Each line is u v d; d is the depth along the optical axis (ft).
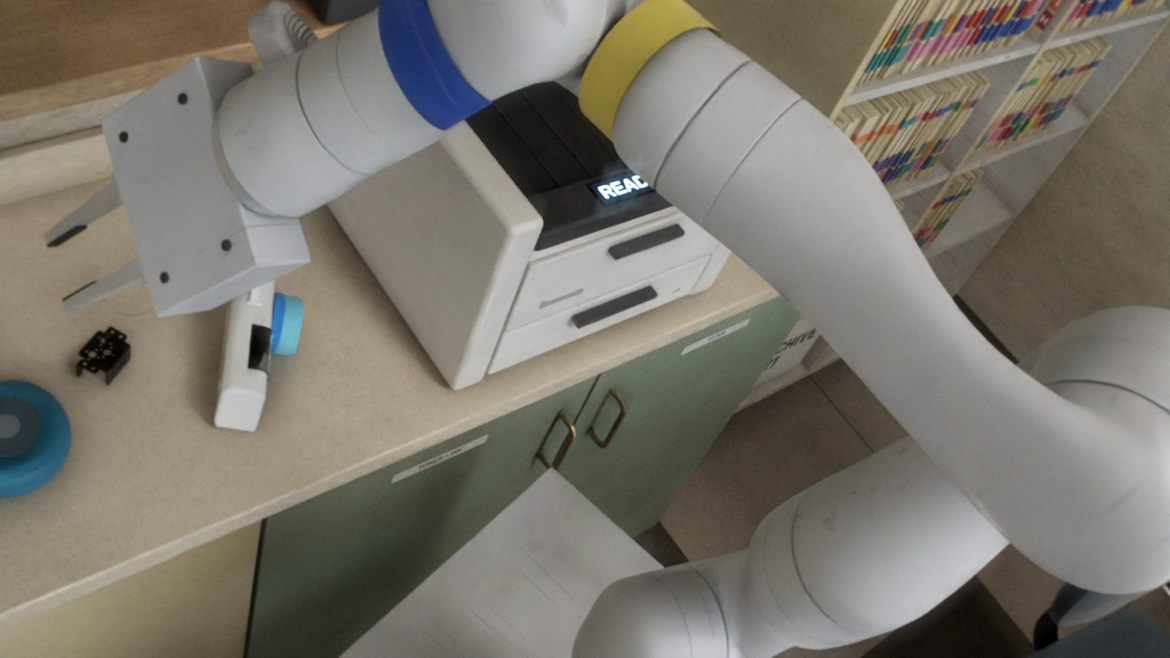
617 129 1.538
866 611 1.891
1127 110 7.851
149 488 3.392
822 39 4.989
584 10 1.491
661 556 7.387
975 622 7.855
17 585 3.057
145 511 3.340
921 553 1.824
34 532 3.173
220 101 1.845
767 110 1.470
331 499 3.855
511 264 3.506
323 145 1.711
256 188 1.766
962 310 9.545
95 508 3.289
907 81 5.372
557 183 3.850
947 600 7.902
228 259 1.837
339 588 4.568
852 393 8.911
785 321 5.498
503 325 3.842
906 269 1.410
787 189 1.449
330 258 4.208
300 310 3.764
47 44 2.623
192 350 3.758
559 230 3.534
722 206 1.494
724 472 8.000
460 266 3.658
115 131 1.922
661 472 6.238
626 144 1.536
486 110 3.980
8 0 2.676
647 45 1.541
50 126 3.806
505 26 1.474
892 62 5.206
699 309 4.667
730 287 4.811
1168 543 1.319
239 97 1.752
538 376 4.176
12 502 3.205
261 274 1.887
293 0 3.021
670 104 1.478
